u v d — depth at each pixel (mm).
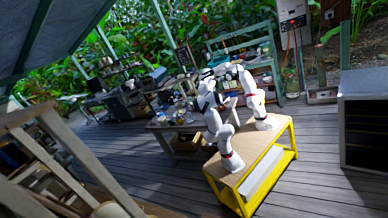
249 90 1657
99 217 1047
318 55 2624
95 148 4582
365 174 1661
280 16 2511
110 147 4283
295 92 2902
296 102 2911
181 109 2500
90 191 1608
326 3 2336
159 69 3984
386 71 1440
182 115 2365
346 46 2513
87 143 5093
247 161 1566
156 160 3129
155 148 3462
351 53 3807
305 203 1653
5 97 5766
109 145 4398
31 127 5700
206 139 1482
